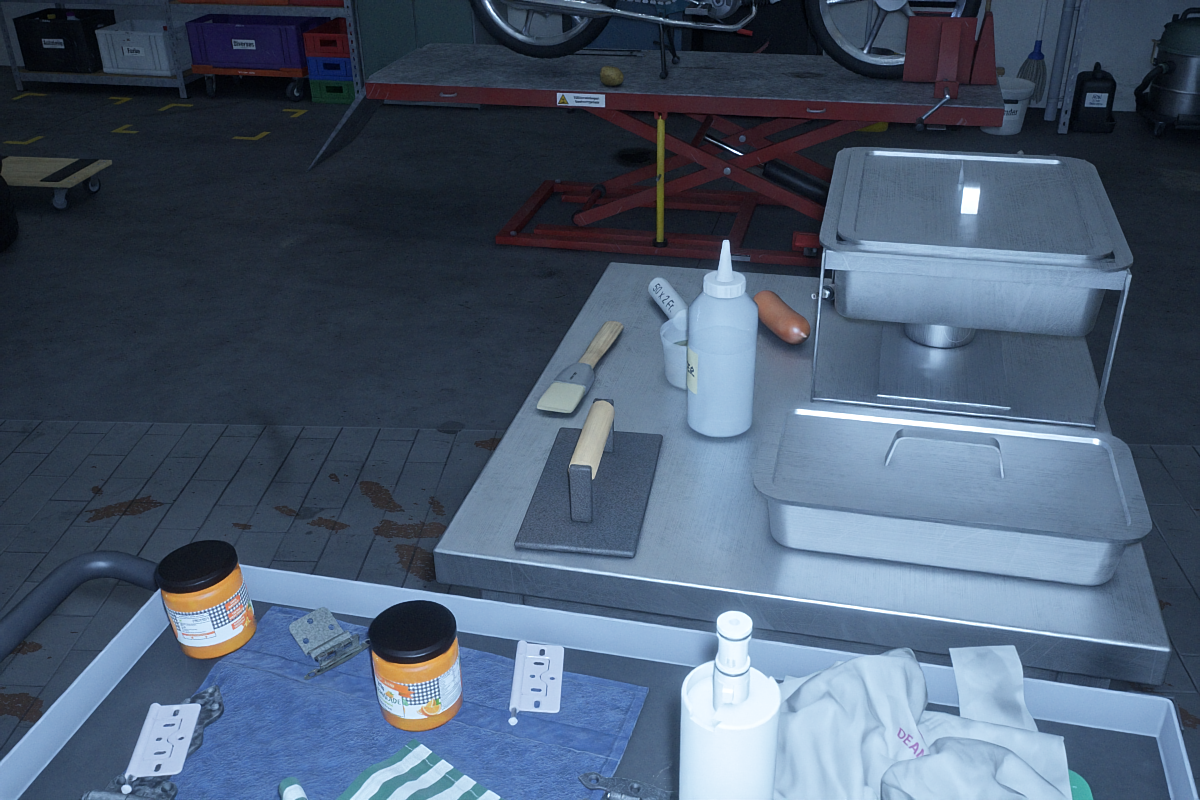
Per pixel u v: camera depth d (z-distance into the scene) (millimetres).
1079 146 4898
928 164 1378
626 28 5268
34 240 4168
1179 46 4783
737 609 989
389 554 2461
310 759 856
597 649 961
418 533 2526
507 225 4105
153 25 6142
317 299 3651
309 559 2451
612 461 1151
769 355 1364
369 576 2395
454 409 3008
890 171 1358
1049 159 1372
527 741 868
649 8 5200
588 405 1267
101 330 3481
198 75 6065
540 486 1114
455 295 3656
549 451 1184
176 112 5698
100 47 5965
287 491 2684
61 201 4417
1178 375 3089
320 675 935
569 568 1013
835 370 1327
